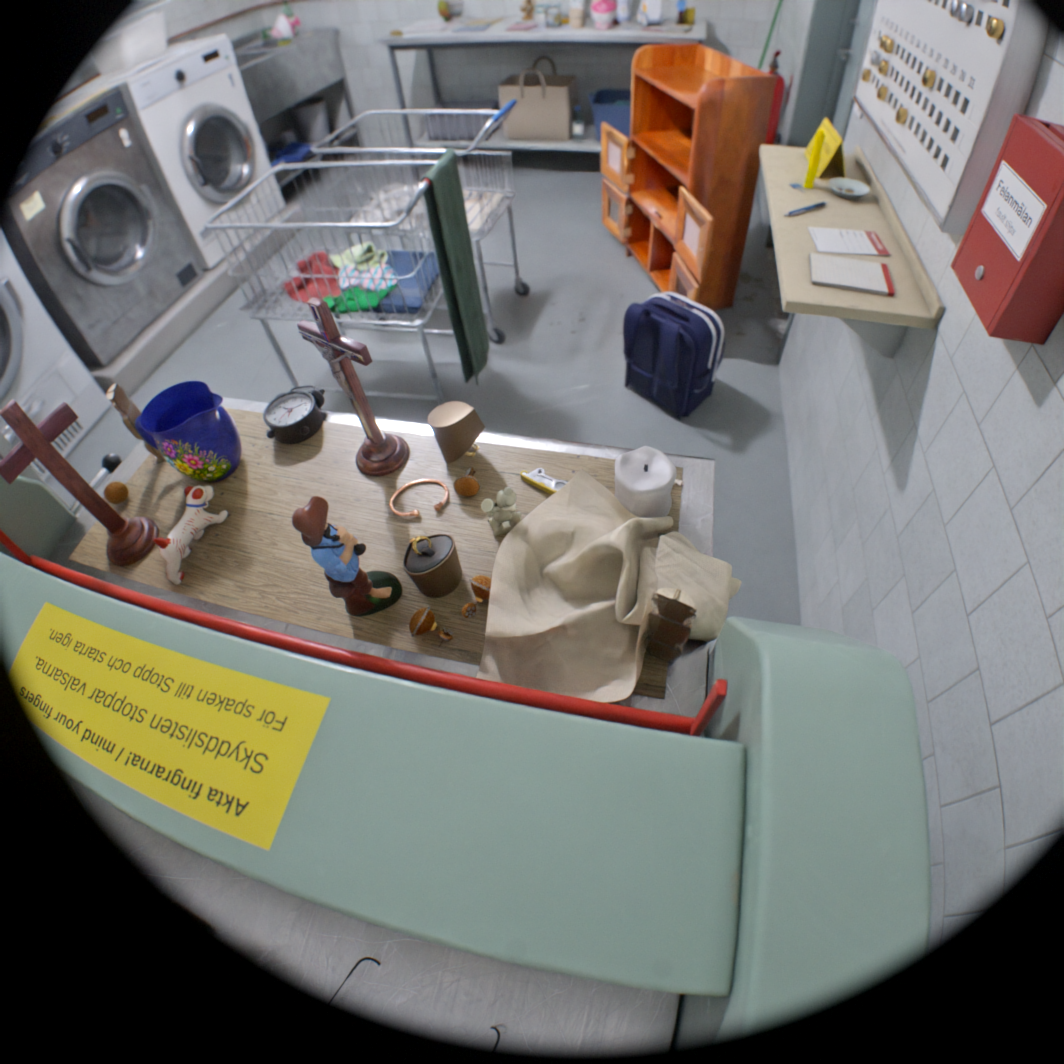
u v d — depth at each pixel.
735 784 0.318
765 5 2.980
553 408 2.079
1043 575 0.562
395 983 0.359
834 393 1.454
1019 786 0.519
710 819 0.306
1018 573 0.609
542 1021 0.343
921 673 0.801
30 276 1.772
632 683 0.519
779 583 1.566
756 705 0.330
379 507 0.679
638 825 0.305
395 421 0.784
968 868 0.559
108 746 0.323
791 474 1.811
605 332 2.401
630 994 0.357
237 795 0.311
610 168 2.638
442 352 2.325
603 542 0.547
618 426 2.008
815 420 1.606
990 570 0.669
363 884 0.281
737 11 3.036
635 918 0.271
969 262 0.673
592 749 0.335
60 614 0.390
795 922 0.236
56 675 0.354
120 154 1.977
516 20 3.163
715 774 0.323
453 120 3.413
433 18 3.345
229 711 0.348
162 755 0.324
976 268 0.654
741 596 1.542
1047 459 0.583
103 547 0.636
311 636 0.565
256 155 2.777
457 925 0.269
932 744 0.727
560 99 3.246
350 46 3.545
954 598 0.746
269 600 0.592
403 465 0.725
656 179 2.578
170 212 2.304
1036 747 0.510
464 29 2.980
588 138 3.478
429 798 0.316
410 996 0.352
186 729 0.337
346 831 0.301
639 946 0.261
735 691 0.401
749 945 0.241
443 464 0.725
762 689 0.324
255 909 0.389
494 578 0.567
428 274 1.625
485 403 2.104
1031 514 0.601
